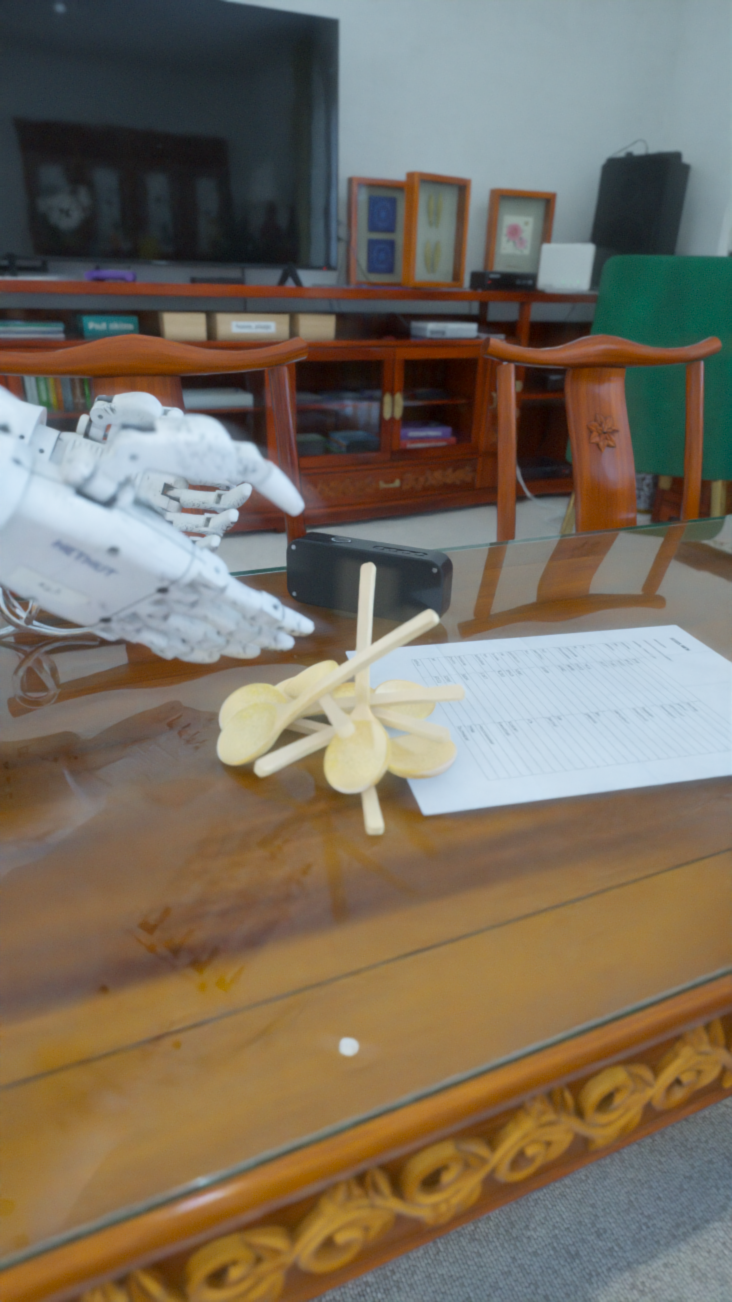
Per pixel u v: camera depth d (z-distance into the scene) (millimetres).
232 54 2273
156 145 2293
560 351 982
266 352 835
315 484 2694
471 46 2757
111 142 2246
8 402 291
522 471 3168
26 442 524
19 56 2086
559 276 2919
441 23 2688
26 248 2272
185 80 2254
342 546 645
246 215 2466
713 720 517
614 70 2994
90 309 2543
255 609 386
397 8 2617
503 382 961
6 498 291
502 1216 741
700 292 1825
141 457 308
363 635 470
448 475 2940
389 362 2625
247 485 549
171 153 2316
